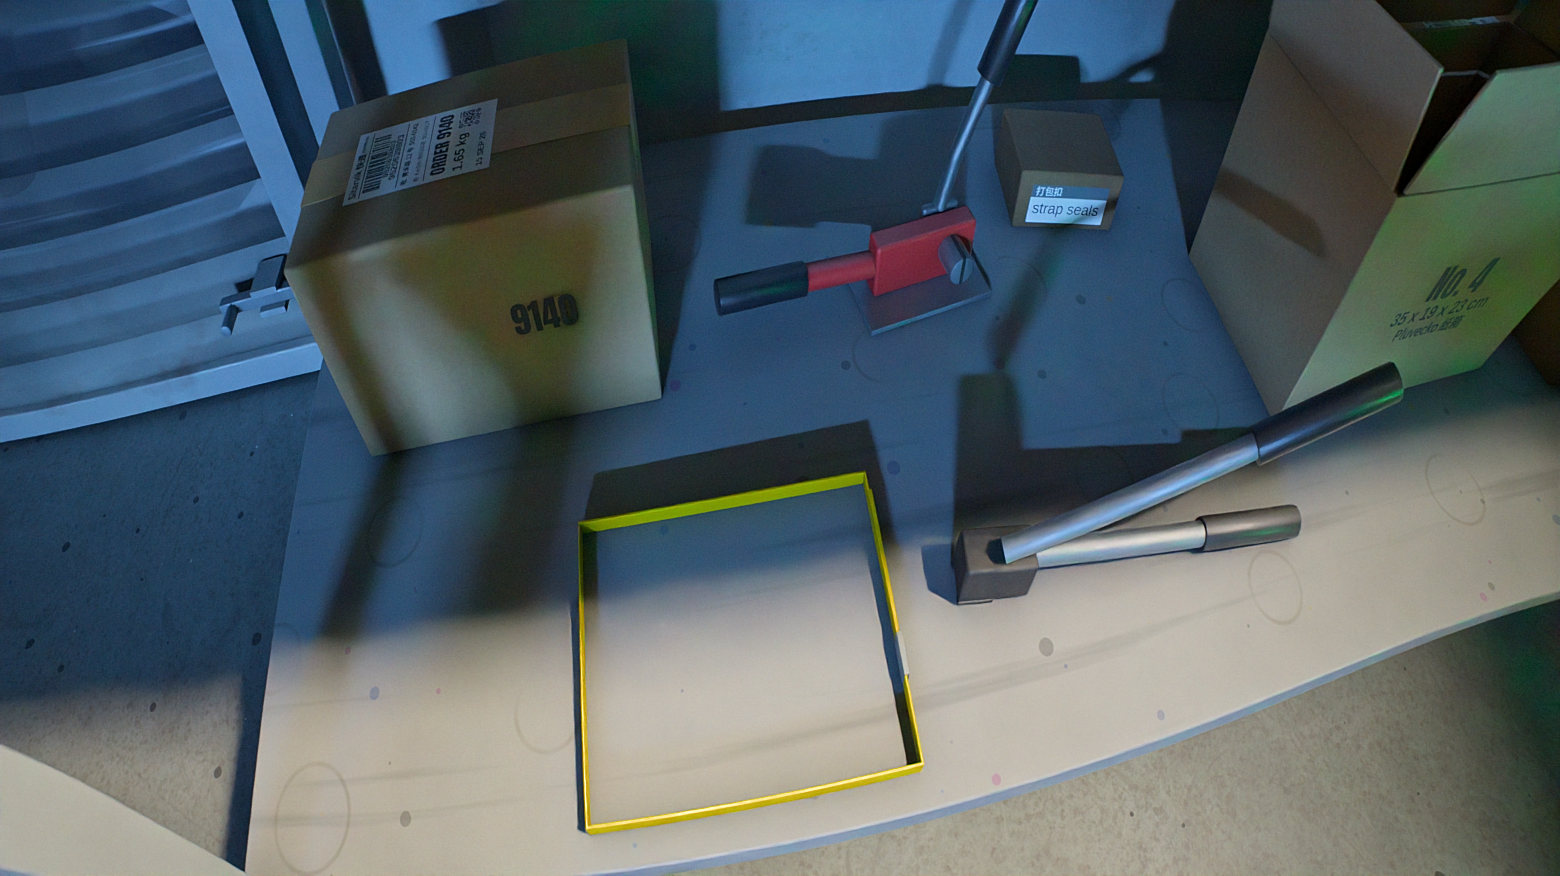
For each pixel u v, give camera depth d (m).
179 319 0.895
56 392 0.917
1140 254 0.789
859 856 0.701
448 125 0.597
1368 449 0.662
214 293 0.878
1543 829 0.659
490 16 0.794
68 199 0.740
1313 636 0.572
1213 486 0.647
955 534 0.632
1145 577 0.607
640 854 0.514
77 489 0.908
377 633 0.593
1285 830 0.681
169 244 0.814
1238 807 0.698
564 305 0.608
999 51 0.631
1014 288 0.763
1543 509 0.621
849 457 0.669
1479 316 0.637
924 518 0.639
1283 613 0.584
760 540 0.633
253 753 0.737
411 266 0.552
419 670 0.578
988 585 0.582
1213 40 0.941
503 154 0.575
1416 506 0.628
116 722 0.745
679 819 0.521
